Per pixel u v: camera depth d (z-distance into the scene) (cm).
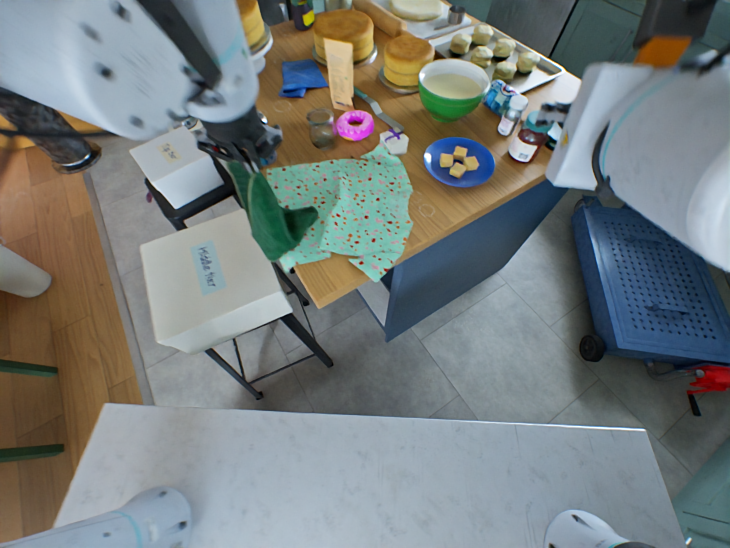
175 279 74.4
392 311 110.0
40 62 17.2
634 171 19.9
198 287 73.4
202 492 59.8
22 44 16.8
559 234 177.2
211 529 57.1
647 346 127.2
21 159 210.8
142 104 21.4
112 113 19.7
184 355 145.2
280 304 79.3
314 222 67.7
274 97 91.2
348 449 63.1
